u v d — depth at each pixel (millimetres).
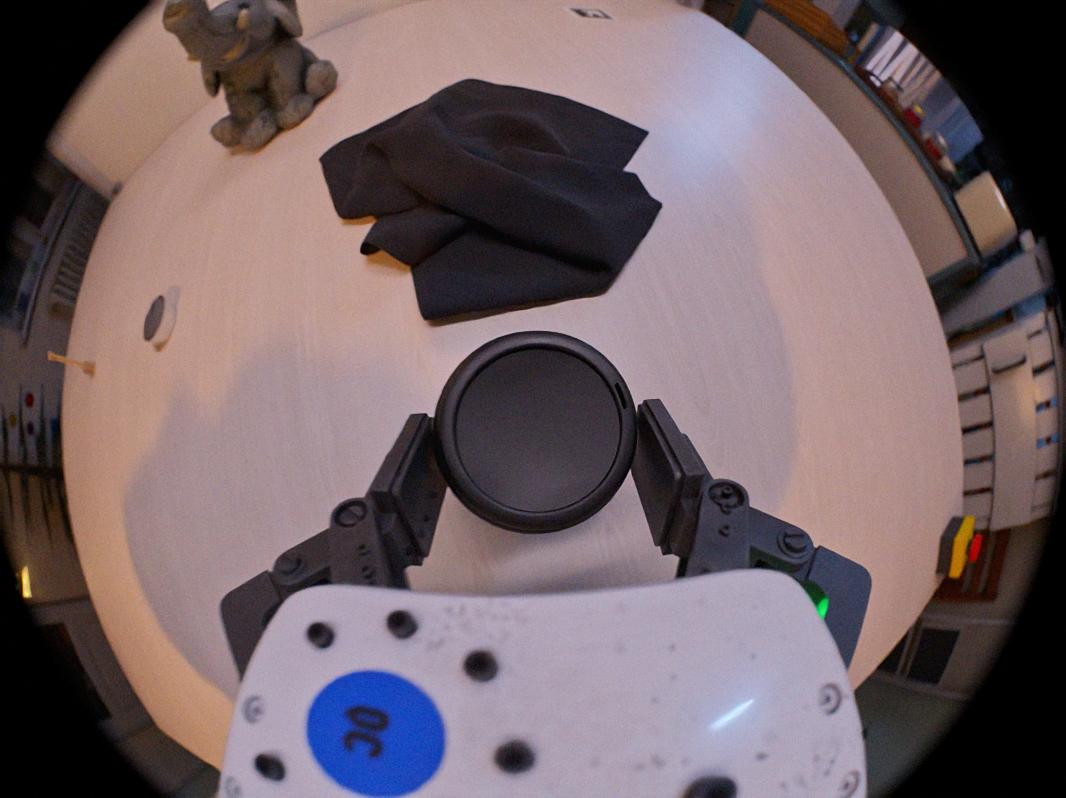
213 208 236
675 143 245
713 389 209
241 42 105
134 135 199
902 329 223
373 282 218
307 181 236
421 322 213
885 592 177
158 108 201
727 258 225
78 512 167
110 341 212
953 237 241
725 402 207
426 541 94
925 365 218
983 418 221
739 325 216
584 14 304
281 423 202
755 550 60
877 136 337
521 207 197
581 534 194
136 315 217
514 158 217
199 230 232
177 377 206
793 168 251
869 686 519
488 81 254
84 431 191
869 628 170
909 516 190
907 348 220
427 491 101
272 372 207
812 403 208
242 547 186
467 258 218
